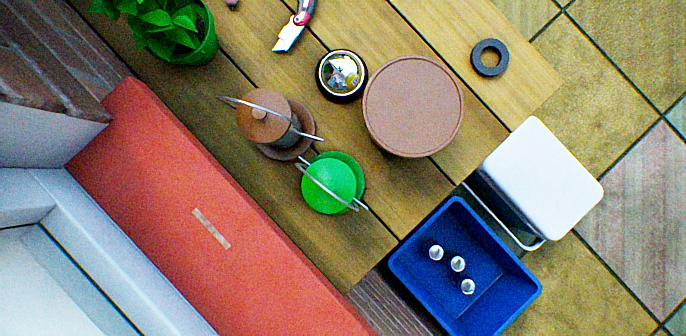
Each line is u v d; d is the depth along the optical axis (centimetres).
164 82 70.6
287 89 71.1
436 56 71.9
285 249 48.3
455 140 71.5
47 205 41.1
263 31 71.3
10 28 43.0
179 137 48.5
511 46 72.3
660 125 164.4
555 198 128.2
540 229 128.4
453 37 72.1
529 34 164.4
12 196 37.8
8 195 37.5
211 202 48.3
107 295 42.3
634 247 162.5
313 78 71.3
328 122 71.1
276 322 48.0
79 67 51.7
